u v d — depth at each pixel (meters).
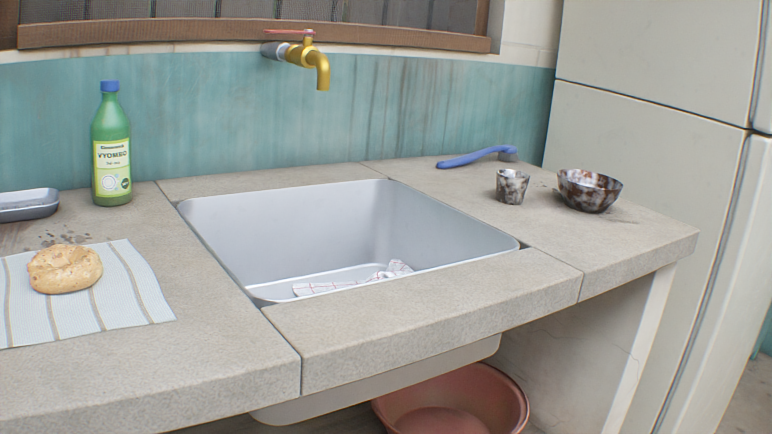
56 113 0.804
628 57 1.184
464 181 1.103
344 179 1.040
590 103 1.296
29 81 0.759
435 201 0.971
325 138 1.119
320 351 0.510
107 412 0.400
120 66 0.844
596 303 1.076
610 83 1.238
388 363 0.565
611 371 1.053
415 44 1.155
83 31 0.780
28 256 0.604
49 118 0.800
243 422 1.170
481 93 1.317
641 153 1.195
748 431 1.622
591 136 1.307
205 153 0.985
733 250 1.020
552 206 1.003
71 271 0.533
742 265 1.028
